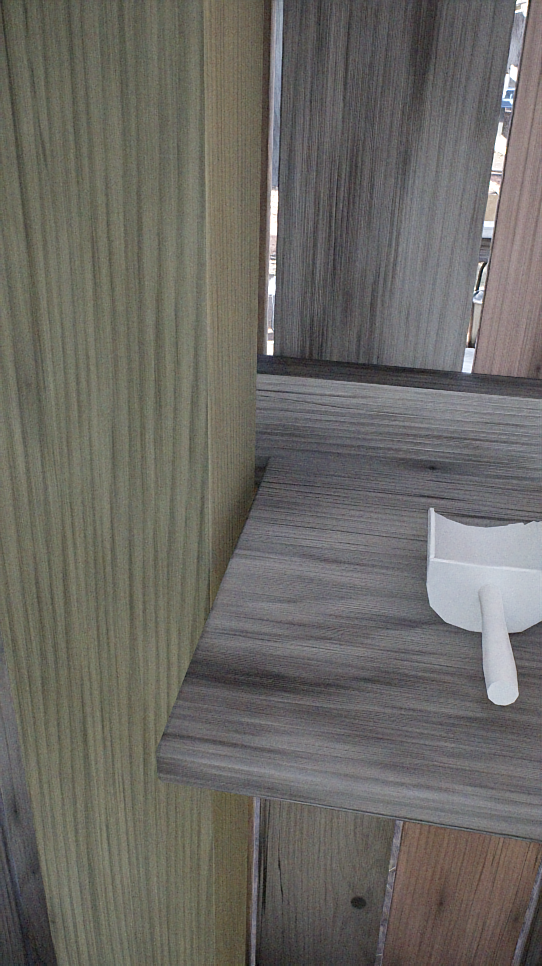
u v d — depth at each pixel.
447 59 0.488
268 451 0.589
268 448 0.587
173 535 0.471
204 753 0.347
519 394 0.541
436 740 0.357
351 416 0.565
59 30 0.356
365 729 0.361
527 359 0.565
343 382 0.554
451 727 0.364
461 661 0.402
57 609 0.513
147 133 0.370
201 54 0.351
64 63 0.362
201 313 0.405
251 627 0.420
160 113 0.365
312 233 0.549
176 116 0.364
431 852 0.813
